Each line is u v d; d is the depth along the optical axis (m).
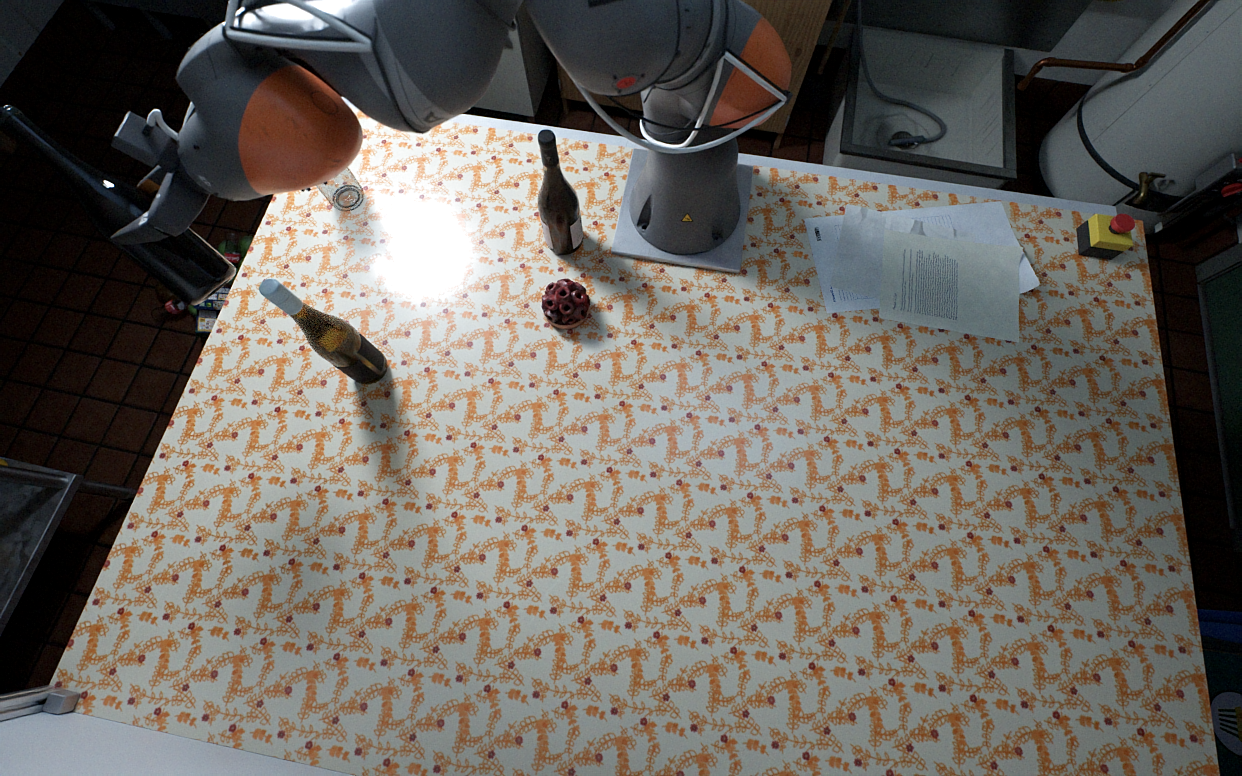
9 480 1.447
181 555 0.981
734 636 0.932
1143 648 0.922
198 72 0.543
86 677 0.920
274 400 1.073
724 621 0.940
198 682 0.916
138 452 1.894
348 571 0.971
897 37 2.134
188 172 0.634
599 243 1.181
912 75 2.254
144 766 0.776
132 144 0.626
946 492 1.007
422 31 0.490
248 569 0.973
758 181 1.229
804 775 0.868
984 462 1.024
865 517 0.994
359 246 1.183
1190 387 1.938
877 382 1.076
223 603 0.955
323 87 0.602
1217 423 1.895
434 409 1.065
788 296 1.137
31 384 1.977
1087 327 1.109
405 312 1.132
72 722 0.866
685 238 1.118
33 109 2.342
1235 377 1.876
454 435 1.048
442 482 1.020
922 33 2.134
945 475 1.017
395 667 0.921
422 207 1.214
